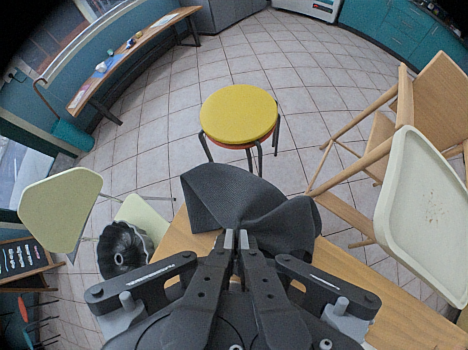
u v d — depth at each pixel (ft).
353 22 3.592
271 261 0.293
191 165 3.359
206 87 3.736
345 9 3.198
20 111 1.213
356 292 0.176
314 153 3.258
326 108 3.442
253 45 4.029
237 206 0.495
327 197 2.061
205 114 1.726
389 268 2.749
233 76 3.758
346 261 0.633
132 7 1.964
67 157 3.364
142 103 3.837
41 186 0.757
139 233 1.364
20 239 2.049
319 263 0.641
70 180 1.028
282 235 0.576
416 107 0.973
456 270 0.497
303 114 3.432
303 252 0.583
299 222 0.599
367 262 2.824
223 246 0.343
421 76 0.683
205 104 1.751
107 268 1.416
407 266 0.540
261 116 1.683
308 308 0.216
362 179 3.116
